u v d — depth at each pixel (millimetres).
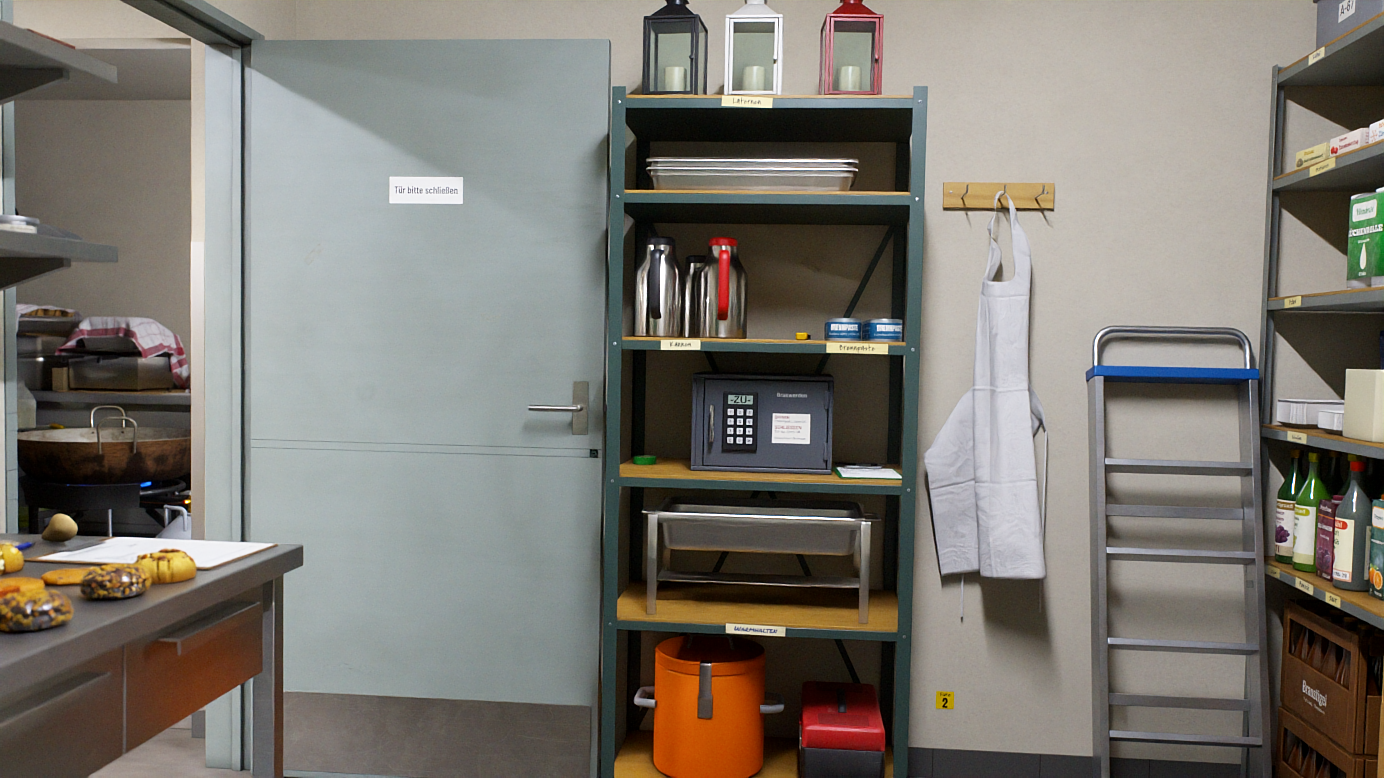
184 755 3302
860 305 3209
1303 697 2898
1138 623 3180
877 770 2822
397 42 3008
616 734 3333
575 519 3025
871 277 3202
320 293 3060
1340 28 2814
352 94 3026
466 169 3007
